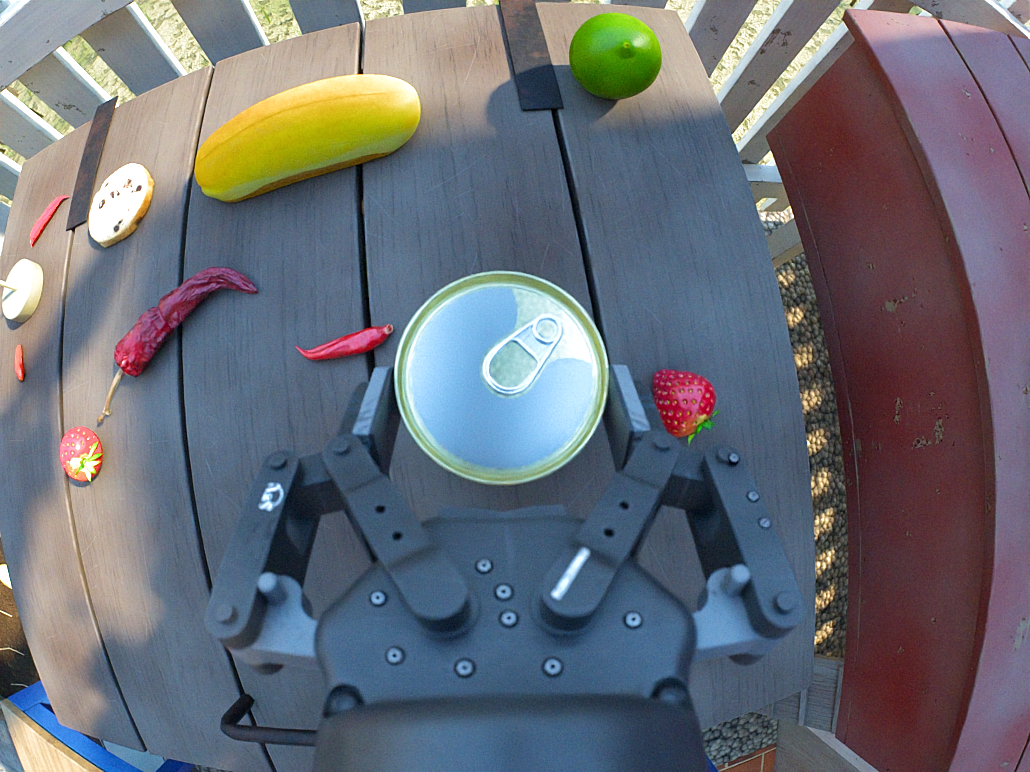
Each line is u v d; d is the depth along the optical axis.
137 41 0.257
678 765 0.051
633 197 0.267
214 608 0.083
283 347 0.244
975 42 0.176
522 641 0.085
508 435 0.161
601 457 0.253
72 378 0.229
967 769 0.160
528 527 0.108
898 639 0.280
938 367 0.246
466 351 0.163
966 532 0.221
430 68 0.267
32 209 0.232
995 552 0.182
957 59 0.185
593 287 0.266
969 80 0.184
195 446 0.234
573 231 0.263
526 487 0.248
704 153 0.275
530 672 0.080
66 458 0.194
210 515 0.231
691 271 0.266
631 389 0.152
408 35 0.269
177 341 0.240
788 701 0.674
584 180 0.266
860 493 0.345
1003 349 0.187
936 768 0.191
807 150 0.339
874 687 0.300
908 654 0.264
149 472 0.230
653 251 0.265
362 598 0.091
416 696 0.075
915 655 0.256
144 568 0.223
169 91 0.252
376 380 0.153
